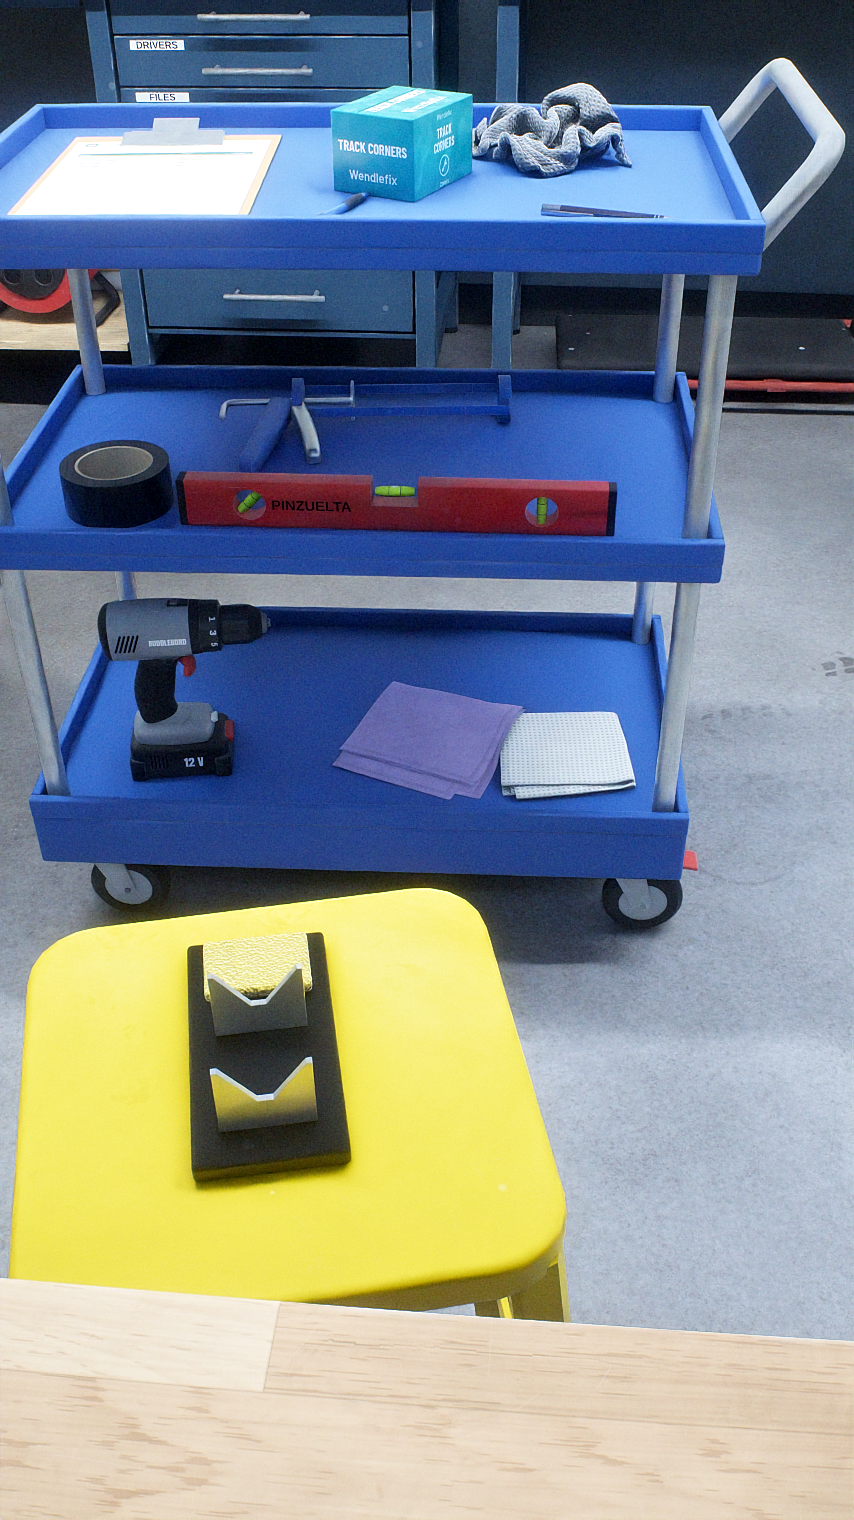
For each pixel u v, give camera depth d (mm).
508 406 1632
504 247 1212
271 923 850
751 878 1840
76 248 1230
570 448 1607
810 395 3094
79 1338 368
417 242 1213
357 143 1317
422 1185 700
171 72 2542
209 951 803
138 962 824
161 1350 365
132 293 2797
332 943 836
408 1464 341
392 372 1733
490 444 1616
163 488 1471
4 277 2893
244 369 1740
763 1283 1370
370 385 1667
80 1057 767
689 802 1966
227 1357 363
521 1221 683
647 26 3014
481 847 1629
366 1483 337
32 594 2427
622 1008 1661
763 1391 355
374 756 1717
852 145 3125
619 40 3036
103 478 1520
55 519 1477
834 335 3100
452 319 3377
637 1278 1376
